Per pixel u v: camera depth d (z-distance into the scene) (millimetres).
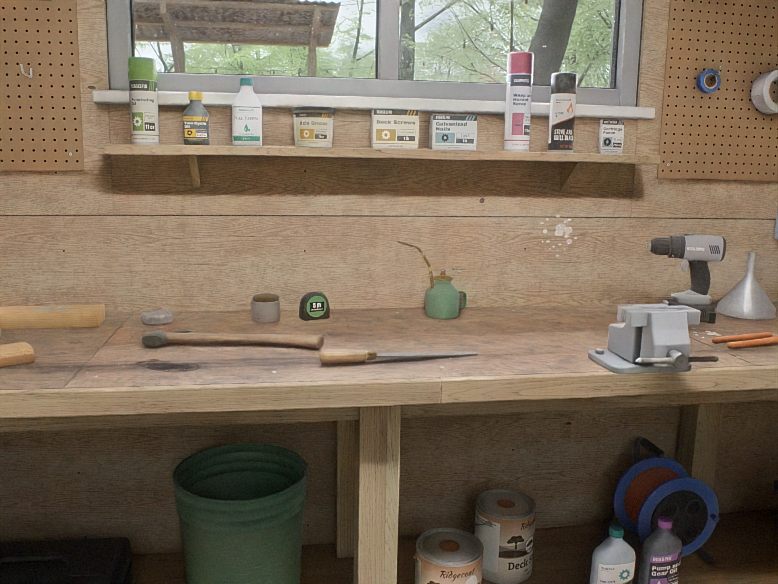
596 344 1496
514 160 1725
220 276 1768
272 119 1716
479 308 1858
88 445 1795
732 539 1962
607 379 1279
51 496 1805
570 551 1899
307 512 1925
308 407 1199
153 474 1837
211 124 1696
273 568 1484
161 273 1744
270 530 1457
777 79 1836
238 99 1600
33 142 1619
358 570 1350
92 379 1197
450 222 1835
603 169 1873
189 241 1740
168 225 1725
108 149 1547
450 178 1813
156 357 1341
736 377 1322
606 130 1759
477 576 1544
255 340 1433
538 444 1997
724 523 2053
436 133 1672
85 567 1475
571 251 1903
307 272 1801
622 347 1333
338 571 1792
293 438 1878
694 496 1772
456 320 1709
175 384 1180
